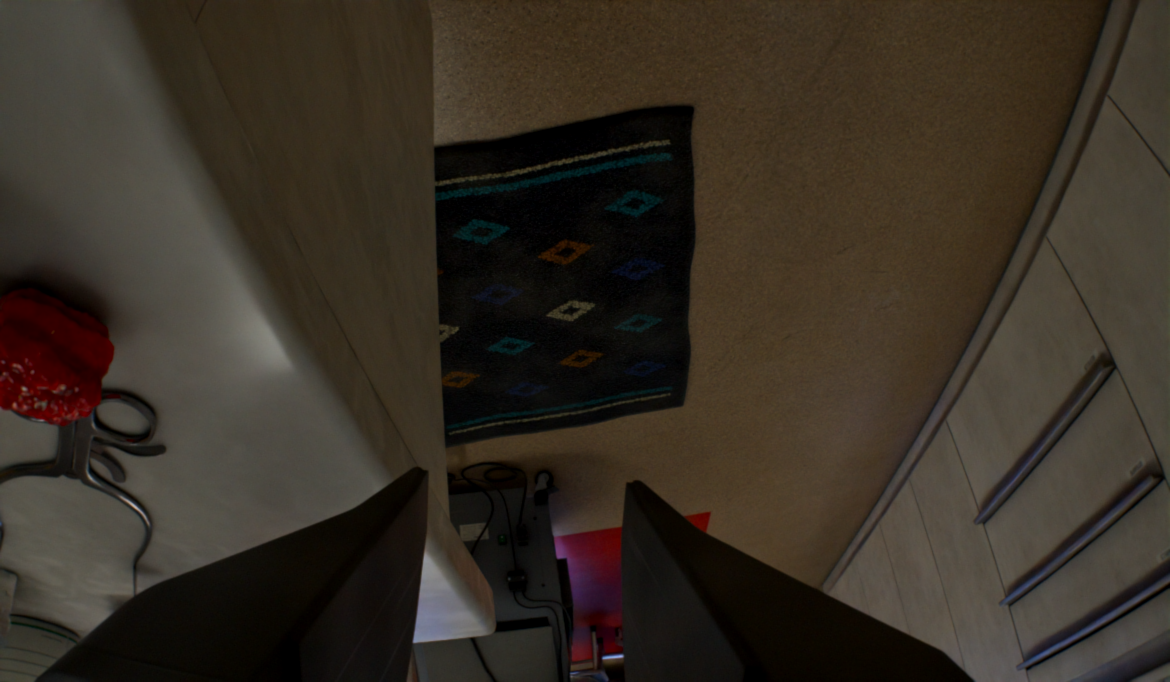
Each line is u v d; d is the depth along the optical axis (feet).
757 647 0.228
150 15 0.454
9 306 0.555
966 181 4.405
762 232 4.627
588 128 3.797
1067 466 4.406
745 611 0.257
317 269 1.030
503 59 3.421
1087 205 3.802
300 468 0.924
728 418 6.499
